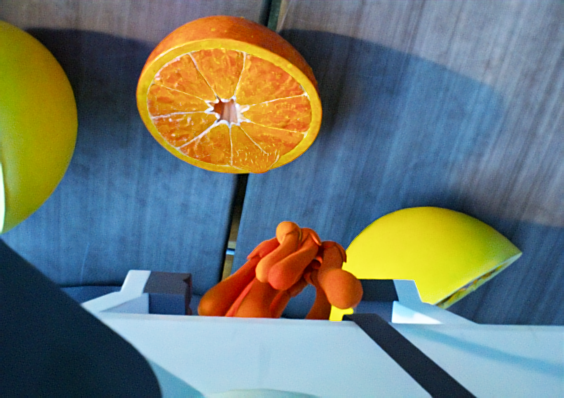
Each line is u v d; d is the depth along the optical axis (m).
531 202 0.366
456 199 0.369
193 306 0.405
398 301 0.218
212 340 0.173
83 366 0.069
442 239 0.332
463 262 0.325
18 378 0.063
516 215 0.370
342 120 0.353
